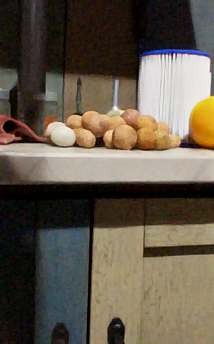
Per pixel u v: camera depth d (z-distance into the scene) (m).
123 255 0.444
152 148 0.527
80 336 0.441
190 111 0.611
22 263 0.425
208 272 0.482
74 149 0.450
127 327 0.454
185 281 0.476
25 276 0.427
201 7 0.949
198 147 0.626
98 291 0.441
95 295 0.440
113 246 0.440
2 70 0.849
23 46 0.688
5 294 0.424
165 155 0.415
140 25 0.897
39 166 0.381
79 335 0.440
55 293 0.429
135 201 0.441
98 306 0.443
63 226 0.424
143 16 0.887
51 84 0.877
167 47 0.937
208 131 0.536
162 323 0.473
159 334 0.474
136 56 0.921
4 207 0.407
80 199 0.426
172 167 0.416
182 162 0.418
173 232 0.457
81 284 0.435
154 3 0.919
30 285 0.429
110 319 0.448
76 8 0.877
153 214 0.448
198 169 0.423
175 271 0.471
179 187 0.451
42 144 0.550
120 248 0.442
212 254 0.481
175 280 0.472
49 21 0.863
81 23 0.883
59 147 0.484
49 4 0.860
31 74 0.690
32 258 0.427
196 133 0.550
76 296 0.435
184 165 0.419
